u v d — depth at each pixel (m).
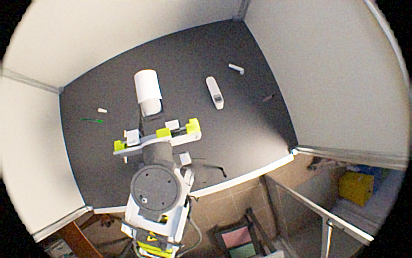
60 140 0.582
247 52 0.653
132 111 0.626
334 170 1.404
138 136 0.242
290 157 0.611
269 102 0.631
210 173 0.603
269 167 0.607
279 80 0.613
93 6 0.314
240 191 1.397
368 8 0.105
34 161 0.359
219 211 1.376
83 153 0.606
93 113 0.626
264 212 1.369
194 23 0.642
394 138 0.139
